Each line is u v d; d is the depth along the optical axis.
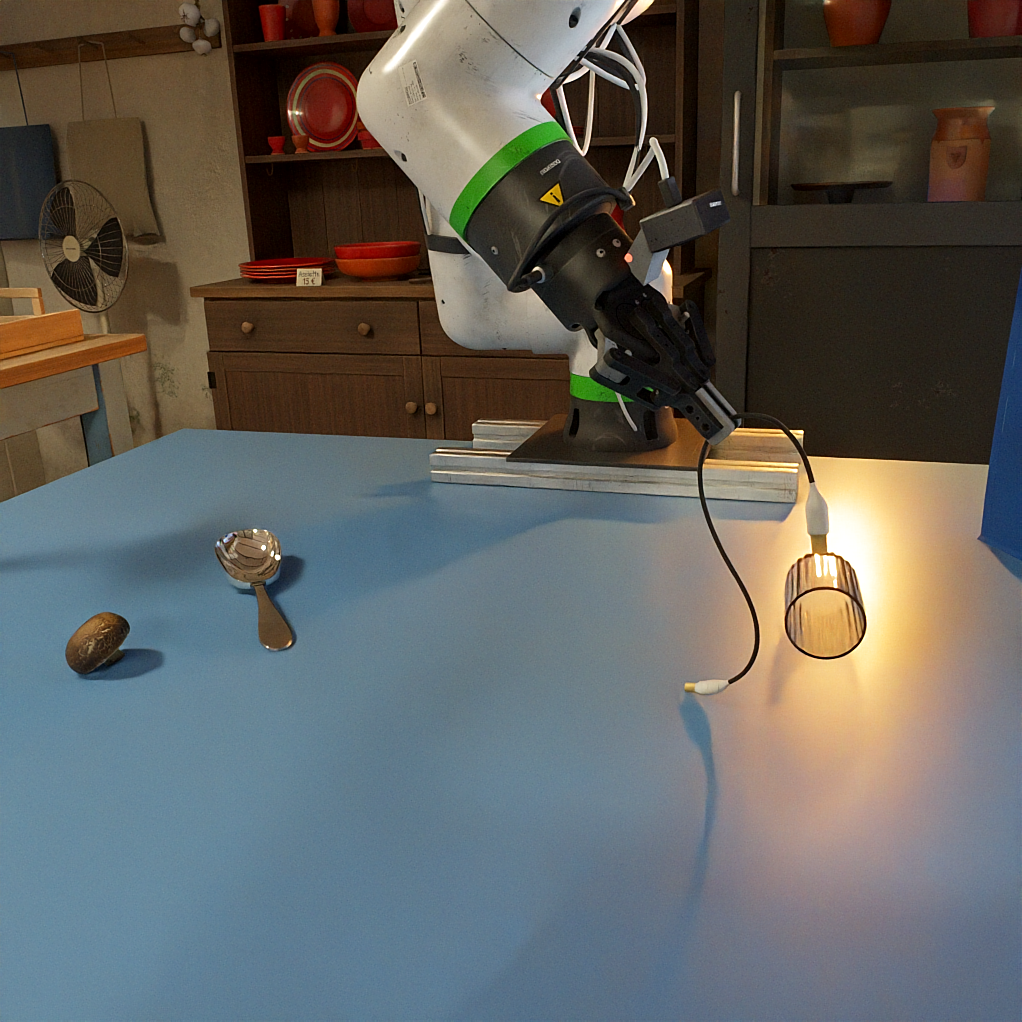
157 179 3.362
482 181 0.661
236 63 2.895
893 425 2.248
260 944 0.537
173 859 0.608
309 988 0.506
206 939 0.542
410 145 0.679
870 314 2.189
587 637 0.883
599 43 0.834
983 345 2.138
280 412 2.931
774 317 2.254
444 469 1.349
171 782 0.688
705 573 1.013
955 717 0.732
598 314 0.670
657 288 1.247
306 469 1.438
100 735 0.751
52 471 3.926
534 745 0.718
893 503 1.201
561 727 0.740
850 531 1.114
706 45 2.687
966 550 1.047
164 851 0.616
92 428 1.793
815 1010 0.480
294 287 2.765
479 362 2.672
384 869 0.593
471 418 2.737
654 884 0.572
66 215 3.135
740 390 2.316
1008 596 0.932
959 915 0.538
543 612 0.937
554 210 0.655
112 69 3.287
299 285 2.769
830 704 0.757
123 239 3.228
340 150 3.053
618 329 0.669
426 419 2.776
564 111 0.749
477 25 0.637
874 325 2.194
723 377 2.318
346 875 0.589
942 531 1.103
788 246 2.184
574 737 0.726
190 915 0.560
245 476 1.415
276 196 3.147
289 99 3.070
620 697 0.780
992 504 1.051
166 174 3.345
